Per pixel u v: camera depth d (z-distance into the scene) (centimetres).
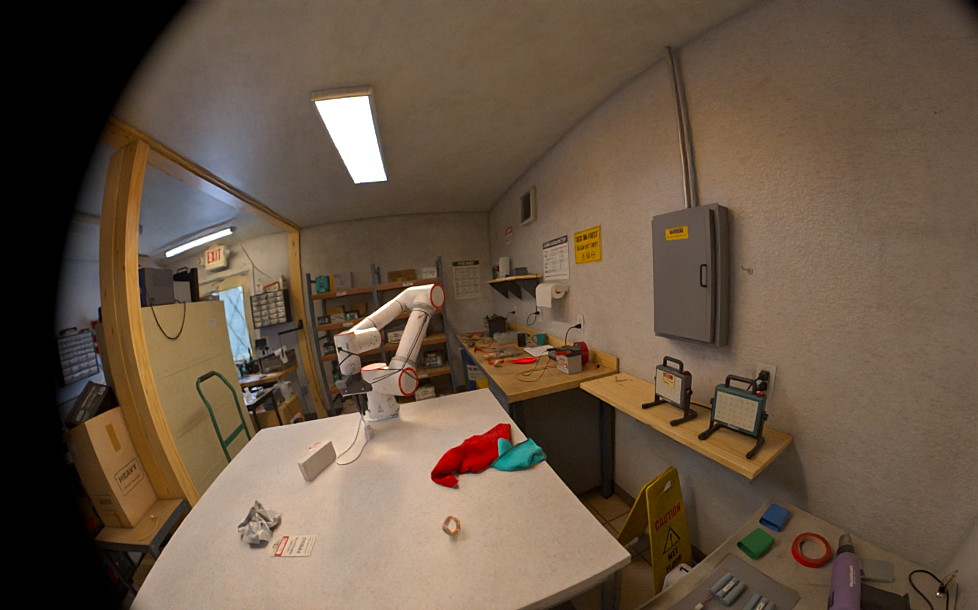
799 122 55.7
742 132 72.9
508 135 160.8
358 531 47.8
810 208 62.5
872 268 51.1
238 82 33.3
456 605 35.5
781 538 55.3
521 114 136.3
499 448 81.3
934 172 28.8
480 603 36.6
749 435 82.0
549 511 60.7
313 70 53.4
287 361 206.2
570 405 157.5
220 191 87.6
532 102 124.7
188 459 59.3
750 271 85.0
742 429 76.8
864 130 40.7
